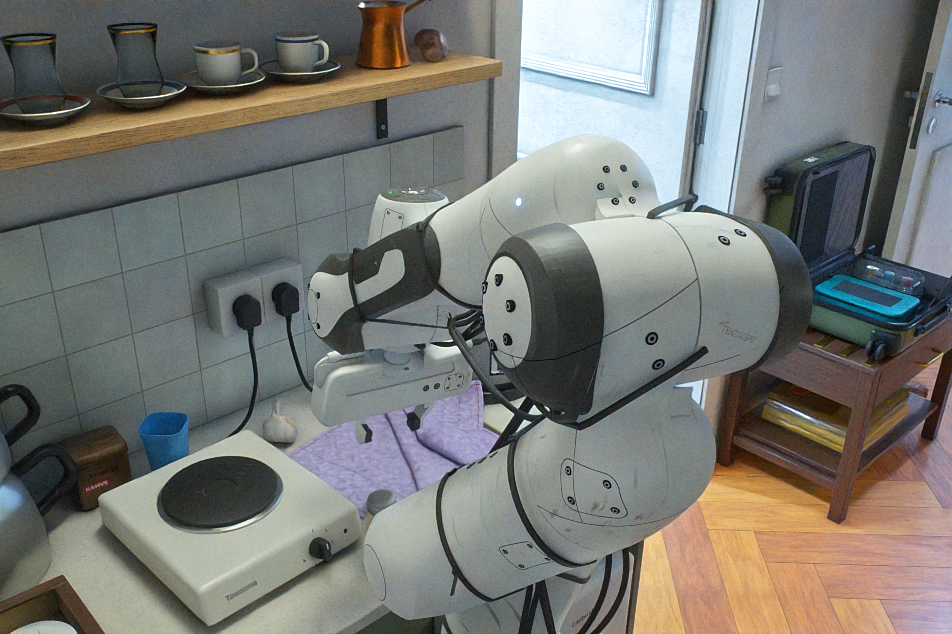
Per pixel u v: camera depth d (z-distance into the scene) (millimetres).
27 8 1162
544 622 849
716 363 579
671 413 589
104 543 1282
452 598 767
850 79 2778
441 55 1460
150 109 1170
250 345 1490
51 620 1145
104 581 1216
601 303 529
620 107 2649
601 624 814
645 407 584
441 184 1742
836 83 2725
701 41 2422
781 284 580
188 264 1428
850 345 2615
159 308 1419
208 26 1334
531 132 2930
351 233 1631
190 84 1251
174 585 1162
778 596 2460
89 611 1107
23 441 1340
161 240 1383
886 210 3315
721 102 2449
